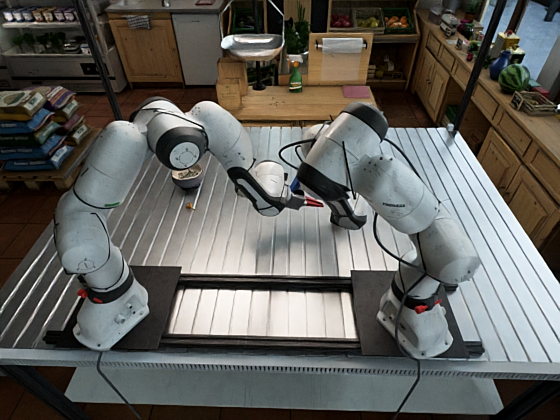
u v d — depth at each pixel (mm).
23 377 1215
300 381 1536
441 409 1448
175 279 1154
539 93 2330
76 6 1552
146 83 4388
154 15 3808
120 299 988
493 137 2473
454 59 3113
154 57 4092
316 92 2215
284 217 1419
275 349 1005
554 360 981
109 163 747
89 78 4109
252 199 1032
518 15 3253
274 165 1105
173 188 1564
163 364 1001
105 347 976
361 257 1261
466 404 1461
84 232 788
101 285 936
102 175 756
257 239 1332
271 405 1465
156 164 1702
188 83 4332
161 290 1123
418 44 3997
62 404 1425
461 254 733
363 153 677
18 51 4154
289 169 1663
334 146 669
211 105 834
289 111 2030
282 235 1345
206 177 1621
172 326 1070
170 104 829
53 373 1803
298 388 1514
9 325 1084
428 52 3677
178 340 1004
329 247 1298
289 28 2433
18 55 3972
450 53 3201
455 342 985
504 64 2547
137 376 1559
